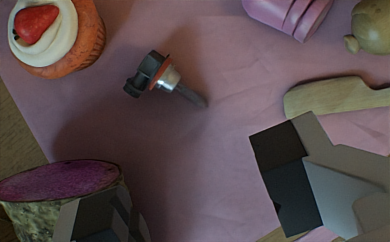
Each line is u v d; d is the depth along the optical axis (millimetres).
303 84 340
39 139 396
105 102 382
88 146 385
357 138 336
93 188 307
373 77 333
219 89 360
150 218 373
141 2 375
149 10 373
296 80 346
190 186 365
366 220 64
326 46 341
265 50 352
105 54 382
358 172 74
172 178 368
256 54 353
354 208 67
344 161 78
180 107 367
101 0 383
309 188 89
